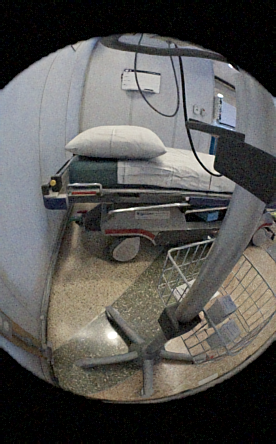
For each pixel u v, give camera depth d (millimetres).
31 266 627
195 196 832
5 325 230
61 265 995
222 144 113
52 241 987
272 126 67
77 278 930
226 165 115
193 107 1690
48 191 666
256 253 1206
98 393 285
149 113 1713
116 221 907
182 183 790
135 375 446
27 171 592
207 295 180
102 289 889
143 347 467
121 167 711
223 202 813
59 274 930
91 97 1483
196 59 1131
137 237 992
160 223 953
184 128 1865
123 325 592
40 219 789
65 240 1205
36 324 514
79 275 952
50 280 819
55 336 572
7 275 397
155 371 468
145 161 740
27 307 486
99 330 663
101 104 1565
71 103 1111
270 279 914
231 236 135
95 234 1304
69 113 1132
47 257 865
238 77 114
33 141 595
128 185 769
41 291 691
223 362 429
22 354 245
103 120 1692
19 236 539
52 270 880
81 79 1174
